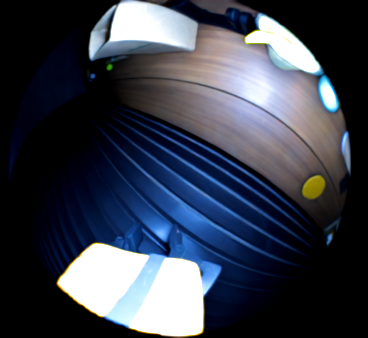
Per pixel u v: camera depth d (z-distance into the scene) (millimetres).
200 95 233
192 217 276
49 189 220
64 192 239
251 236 229
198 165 401
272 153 192
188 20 68
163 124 581
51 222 137
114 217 245
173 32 88
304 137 109
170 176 358
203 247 216
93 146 422
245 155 250
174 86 257
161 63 222
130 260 51
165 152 429
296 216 244
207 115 258
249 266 156
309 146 108
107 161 371
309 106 67
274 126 158
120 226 232
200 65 177
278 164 191
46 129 597
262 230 227
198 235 243
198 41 129
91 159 353
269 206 294
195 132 318
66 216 192
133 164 375
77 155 361
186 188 334
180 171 377
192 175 369
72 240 149
